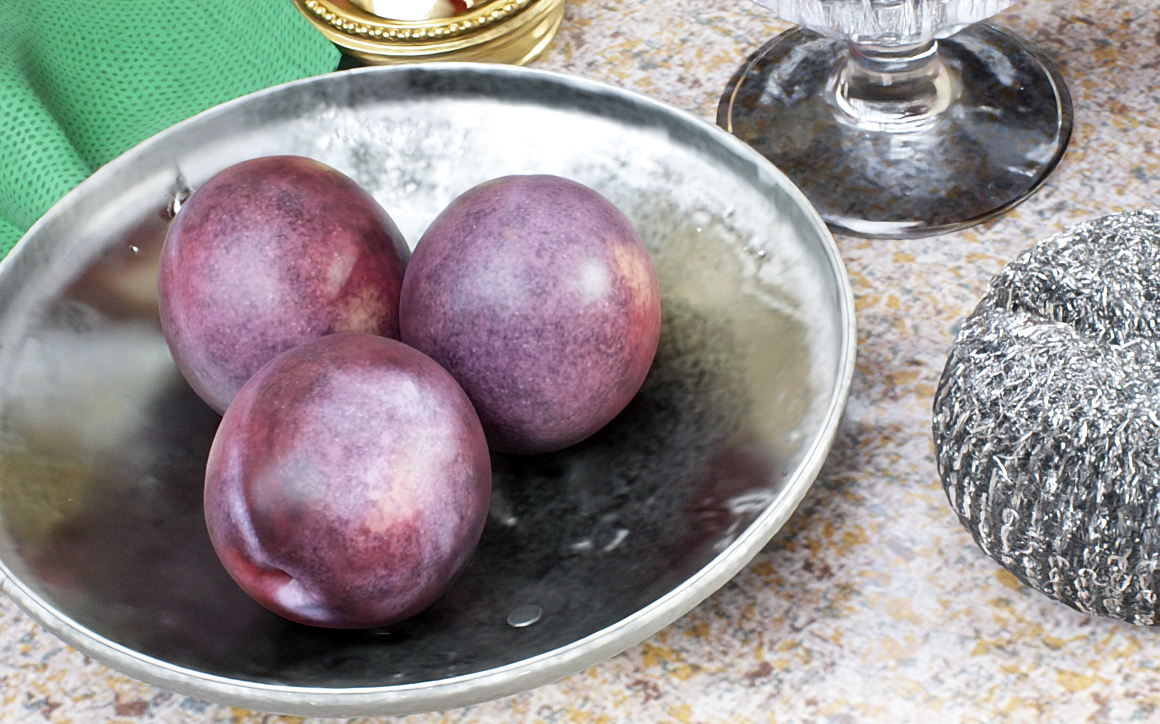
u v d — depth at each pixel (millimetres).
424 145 619
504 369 538
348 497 510
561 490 566
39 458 565
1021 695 522
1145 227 543
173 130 608
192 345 557
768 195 587
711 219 594
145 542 556
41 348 583
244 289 549
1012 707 520
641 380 558
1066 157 625
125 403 582
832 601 542
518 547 555
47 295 590
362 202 565
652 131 606
